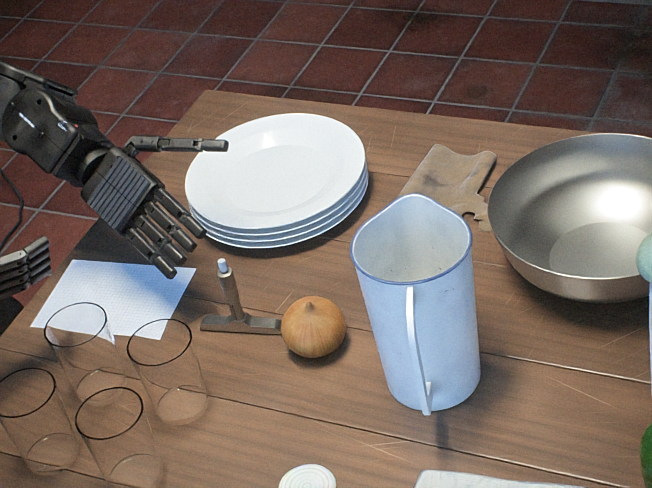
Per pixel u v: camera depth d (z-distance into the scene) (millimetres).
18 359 1527
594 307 1429
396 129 1755
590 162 1538
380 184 1667
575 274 1469
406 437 1331
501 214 1488
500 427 1319
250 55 3420
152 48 3538
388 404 1370
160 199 1483
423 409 1261
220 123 1841
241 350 1473
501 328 1428
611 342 1384
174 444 1379
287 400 1400
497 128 1717
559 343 1396
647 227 1504
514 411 1333
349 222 1618
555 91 3053
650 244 1178
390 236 1327
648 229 1502
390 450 1321
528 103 3034
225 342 1488
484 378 1375
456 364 1310
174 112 3269
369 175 1686
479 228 1563
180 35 3567
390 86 3190
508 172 1501
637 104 2957
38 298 1608
